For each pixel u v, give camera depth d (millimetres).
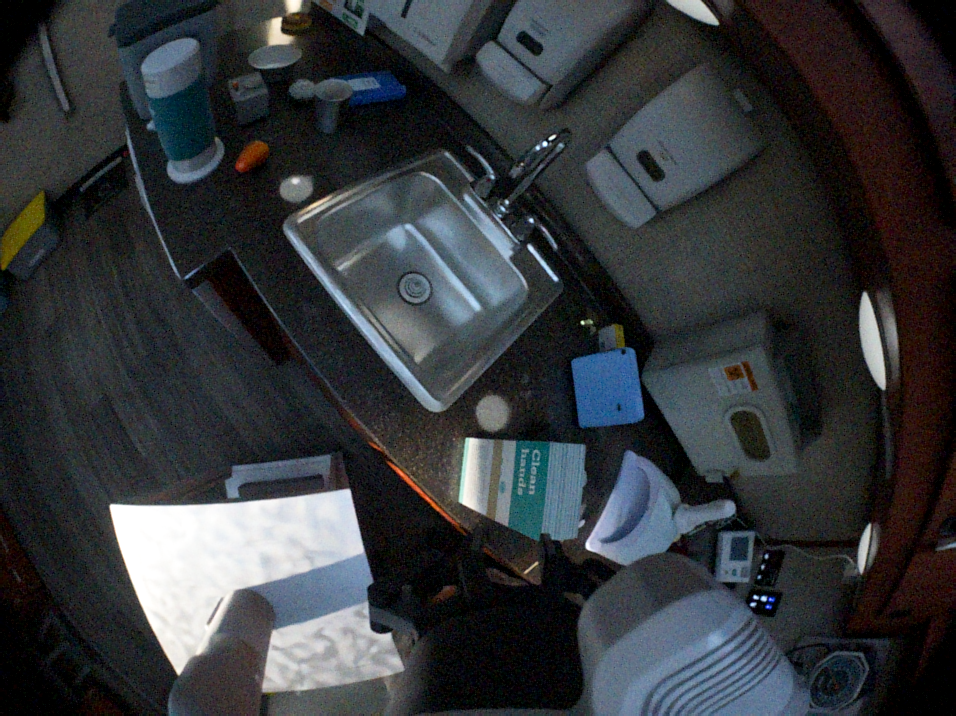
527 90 375
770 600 530
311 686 307
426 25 371
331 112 441
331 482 518
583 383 566
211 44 290
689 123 285
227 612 253
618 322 675
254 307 629
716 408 496
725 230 412
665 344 616
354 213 516
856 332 303
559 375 588
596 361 551
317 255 436
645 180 376
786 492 577
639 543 485
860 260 198
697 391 508
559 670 52
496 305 677
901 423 113
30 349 464
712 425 524
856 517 399
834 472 433
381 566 1078
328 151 485
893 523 126
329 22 546
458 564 150
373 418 428
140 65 192
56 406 543
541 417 549
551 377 579
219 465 937
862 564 238
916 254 69
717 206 399
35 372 476
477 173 623
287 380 1146
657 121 310
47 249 532
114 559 541
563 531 281
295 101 472
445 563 156
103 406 708
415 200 624
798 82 91
